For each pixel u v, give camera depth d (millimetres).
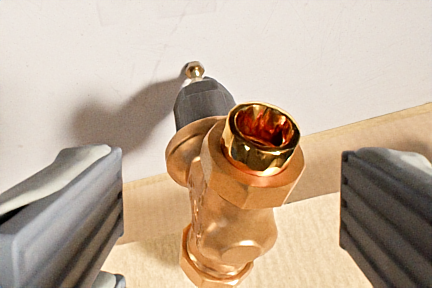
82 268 61
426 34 273
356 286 229
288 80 296
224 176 153
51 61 273
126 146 339
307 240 246
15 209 52
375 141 312
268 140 170
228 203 165
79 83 287
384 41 275
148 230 330
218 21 257
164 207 340
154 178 366
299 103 313
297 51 277
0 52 265
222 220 173
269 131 167
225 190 157
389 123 318
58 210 54
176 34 262
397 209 55
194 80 263
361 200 68
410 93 311
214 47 271
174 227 323
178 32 261
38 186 58
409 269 53
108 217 76
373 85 303
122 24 255
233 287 210
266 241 177
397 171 61
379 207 62
